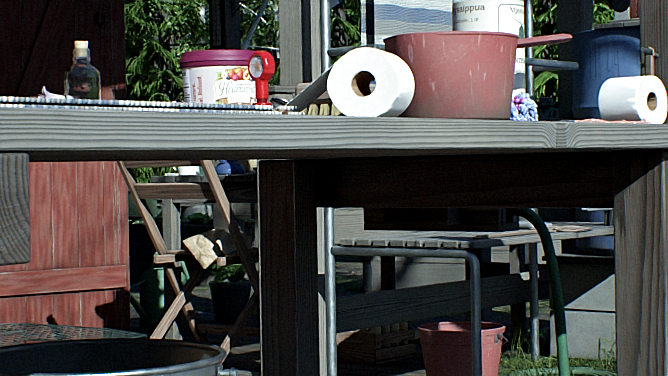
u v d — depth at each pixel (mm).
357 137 1228
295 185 2121
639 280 1768
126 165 5211
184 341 1598
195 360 1584
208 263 5195
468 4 1700
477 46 1422
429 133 1313
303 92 1371
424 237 4585
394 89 1335
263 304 2159
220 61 1897
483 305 5732
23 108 948
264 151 1213
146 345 1625
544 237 2119
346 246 4608
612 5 6034
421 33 1422
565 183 1895
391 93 1336
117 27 6673
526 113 1579
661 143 1685
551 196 1909
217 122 1092
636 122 1714
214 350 1544
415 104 1439
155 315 7040
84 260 6562
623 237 1781
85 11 6577
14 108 942
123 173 5226
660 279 1750
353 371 5511
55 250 6477
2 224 932
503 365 5598
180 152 1170
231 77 1903
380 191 2088
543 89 19122
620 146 1605
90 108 1044
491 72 1432
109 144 1006
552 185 1908
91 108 1045
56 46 6470
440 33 1418
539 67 5619
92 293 6584
